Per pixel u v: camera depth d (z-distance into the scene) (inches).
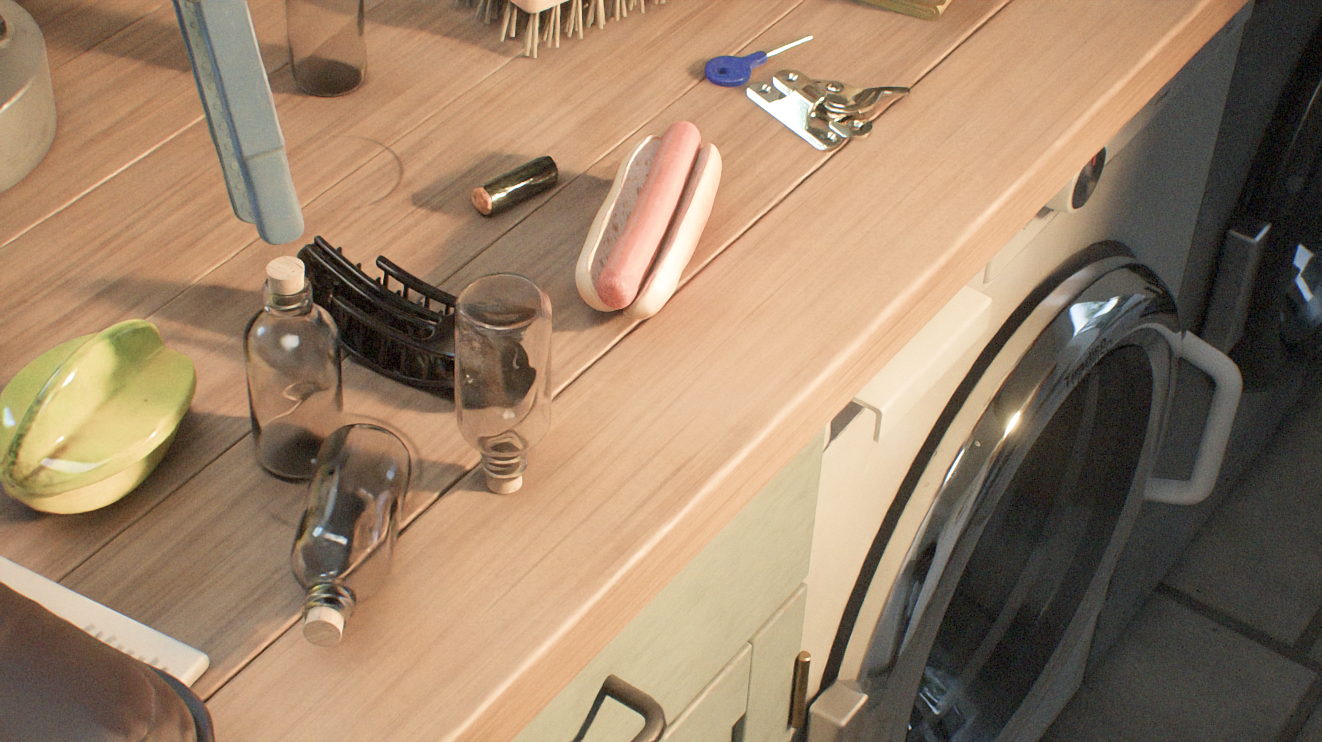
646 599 38.41
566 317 41.85
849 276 43.10
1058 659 68.85
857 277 43.09
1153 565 83.62
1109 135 49.09
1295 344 79.87
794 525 46.57
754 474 40.13
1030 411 55.71
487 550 37.36
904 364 49.30
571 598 36.66
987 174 45.72
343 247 43.04
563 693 40.34
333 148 45.37
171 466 38.47
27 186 43.98
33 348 40.54
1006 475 55.60
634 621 41.67
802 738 56.90
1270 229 71.11
